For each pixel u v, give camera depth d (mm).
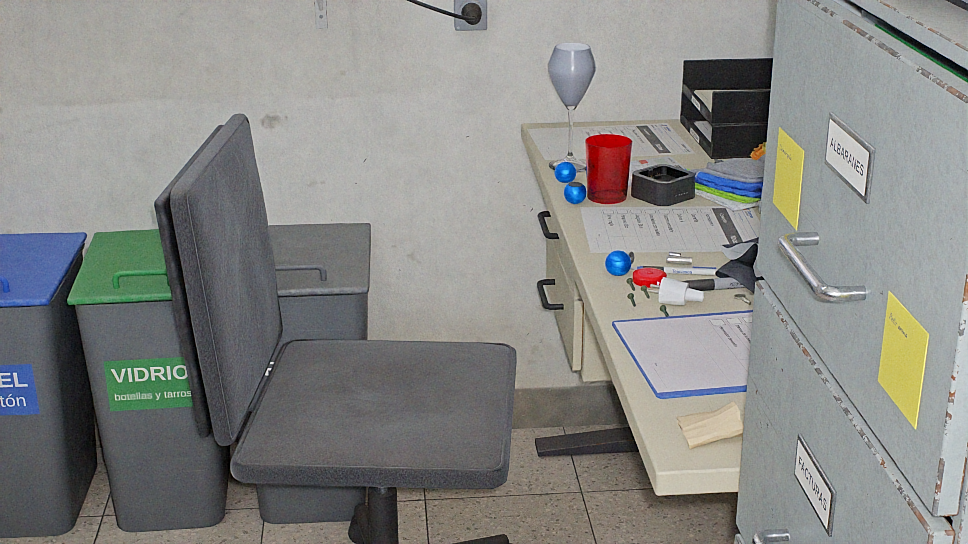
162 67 2710
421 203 2869
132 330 2521
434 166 2840
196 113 2752
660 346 1801
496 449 2119
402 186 2851
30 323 2496
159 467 2653
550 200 2363
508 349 2463
